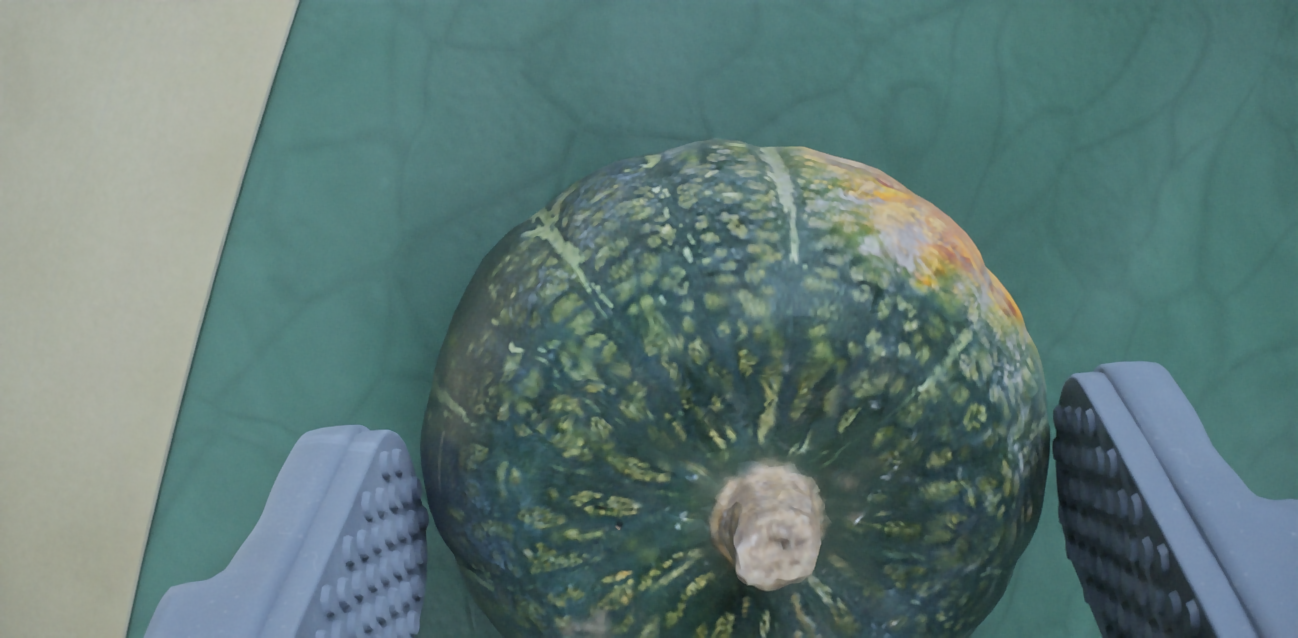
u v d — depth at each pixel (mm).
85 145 162
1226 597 96
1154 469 115
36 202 162
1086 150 178
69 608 169
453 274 170
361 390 171
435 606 176
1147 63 177
